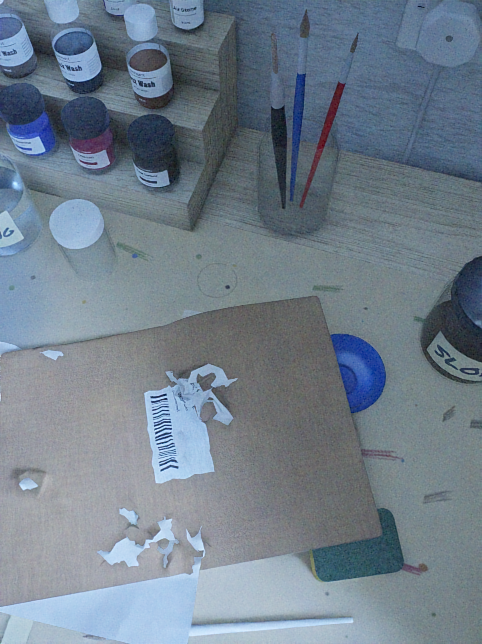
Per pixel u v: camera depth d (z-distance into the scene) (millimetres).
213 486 438
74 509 438
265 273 541
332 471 428
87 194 561
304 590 418
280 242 557
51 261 549
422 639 403
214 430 447
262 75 581
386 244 555
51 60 547
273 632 406
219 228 565
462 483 452
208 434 448
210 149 547
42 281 539
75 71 497
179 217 546
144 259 549
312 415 448
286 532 411
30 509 437
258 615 411
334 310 523
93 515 437
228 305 526
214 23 502
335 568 398
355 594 417
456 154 592
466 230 562
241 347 473
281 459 436
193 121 509
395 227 564
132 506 438
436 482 453
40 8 514
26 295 533
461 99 532
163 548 426
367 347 479
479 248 552
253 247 554
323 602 415
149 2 516
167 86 496
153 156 482
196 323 491
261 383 459
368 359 484
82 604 414
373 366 480
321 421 446
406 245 554
